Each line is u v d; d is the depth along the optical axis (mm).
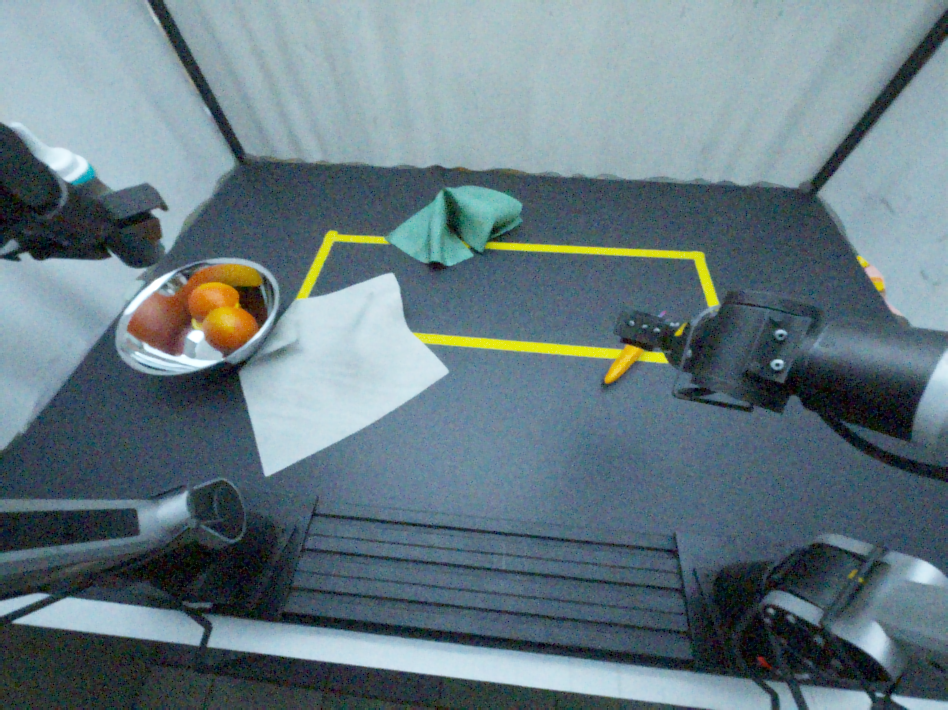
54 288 607
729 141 850
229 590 391
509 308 706
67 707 806
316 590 433
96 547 234
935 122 668
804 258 778
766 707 405
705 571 428
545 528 462
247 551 396
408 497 521
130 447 561
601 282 742
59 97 595
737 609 379
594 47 726
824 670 294
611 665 424
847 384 195
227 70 833
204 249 797
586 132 864
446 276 752
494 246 800
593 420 583
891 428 188
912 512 509
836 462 546
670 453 554
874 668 251
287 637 439
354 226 837
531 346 659
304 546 452
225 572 379
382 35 748
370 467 544
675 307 707
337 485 530
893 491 524
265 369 633
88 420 585
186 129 836
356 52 766
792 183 907
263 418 585
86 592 461
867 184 789
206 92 835
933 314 646
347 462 548
